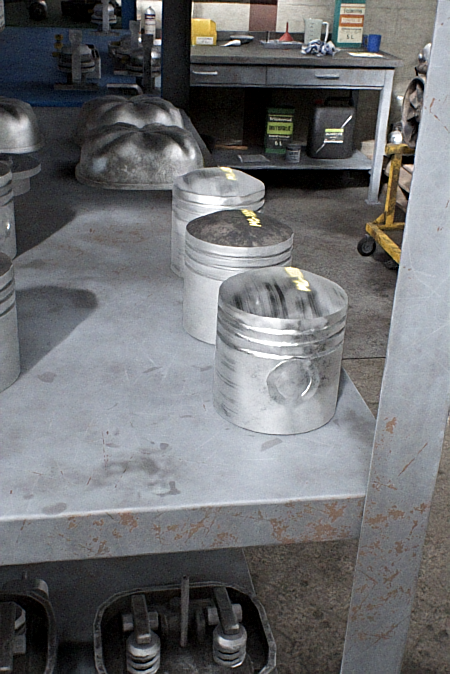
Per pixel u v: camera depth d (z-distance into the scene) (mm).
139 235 777
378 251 4515
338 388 535
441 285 385
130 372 542
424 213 367
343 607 2132
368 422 500
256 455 463
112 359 557
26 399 506
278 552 2309
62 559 422
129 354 564
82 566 906
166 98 1308
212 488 434
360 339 3534
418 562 457
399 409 411
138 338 586
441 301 388
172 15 1256
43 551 418
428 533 2410
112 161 901
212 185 655
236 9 5360
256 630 750
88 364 549
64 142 1083
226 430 485
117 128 945
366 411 511
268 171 5860
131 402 508
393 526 443
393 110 5815
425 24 5595
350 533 446
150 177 909
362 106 5767
